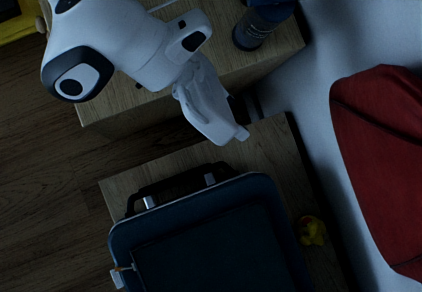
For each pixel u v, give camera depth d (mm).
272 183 1301
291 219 1524
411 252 825
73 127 1921
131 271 1254
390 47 860
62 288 1918
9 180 1888
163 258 1230
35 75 1899
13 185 1891
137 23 782
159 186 1387
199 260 1242
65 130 1917
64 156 1917
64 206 1918
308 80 1304
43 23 1166
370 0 862
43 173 1906
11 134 1888
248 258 1258
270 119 1514
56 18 765
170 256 1232
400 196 787
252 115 1954
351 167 917
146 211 1344
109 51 789
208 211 1279
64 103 1916
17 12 1707
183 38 811
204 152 1489
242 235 1255
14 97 1889
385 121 743
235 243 1253
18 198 1893
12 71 1887
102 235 1938
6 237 1887
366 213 933
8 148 1887
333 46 1081
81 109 1092
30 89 1897
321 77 1213
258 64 1185
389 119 731
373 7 862
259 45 1128
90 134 1930
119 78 1103
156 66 814
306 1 1124
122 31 773
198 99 819
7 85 1885
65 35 775
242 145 1504
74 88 815
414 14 754
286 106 1570
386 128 733
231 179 1356
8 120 1886
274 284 1267
